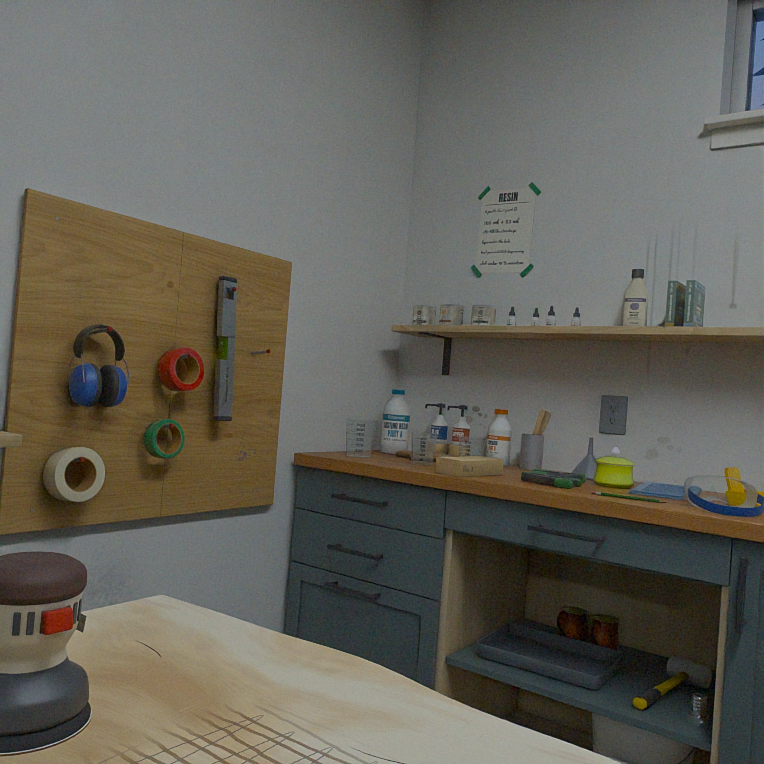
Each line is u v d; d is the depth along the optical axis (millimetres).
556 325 2414
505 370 2516
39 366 1613
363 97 2534
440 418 2561
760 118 2049
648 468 2209
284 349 2238
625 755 1767
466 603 2070
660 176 2240
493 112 2606
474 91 2659
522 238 2505
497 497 1864
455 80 2711
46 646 636
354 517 2165
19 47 1572
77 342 1626
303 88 2289
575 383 2362
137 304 1807
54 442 1651
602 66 2373
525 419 2460
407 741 684
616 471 1980
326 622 2216
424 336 2683
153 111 1850
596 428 2312
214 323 2009
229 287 1992
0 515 1561
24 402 1590
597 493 1791
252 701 741
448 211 2695
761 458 2028
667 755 1739
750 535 1513
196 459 1983
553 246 2437
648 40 2288
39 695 624
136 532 1875
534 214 2486
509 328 2294
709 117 2113
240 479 2118
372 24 2553
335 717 720
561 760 672
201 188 1986
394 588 2065
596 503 1710
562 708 2304
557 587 2337
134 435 1820
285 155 2240
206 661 834
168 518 1954
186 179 1944
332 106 2405
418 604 2013
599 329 2120
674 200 2211
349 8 2449
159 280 1856
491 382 2545
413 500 2044
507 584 2282
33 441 1611
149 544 1910
